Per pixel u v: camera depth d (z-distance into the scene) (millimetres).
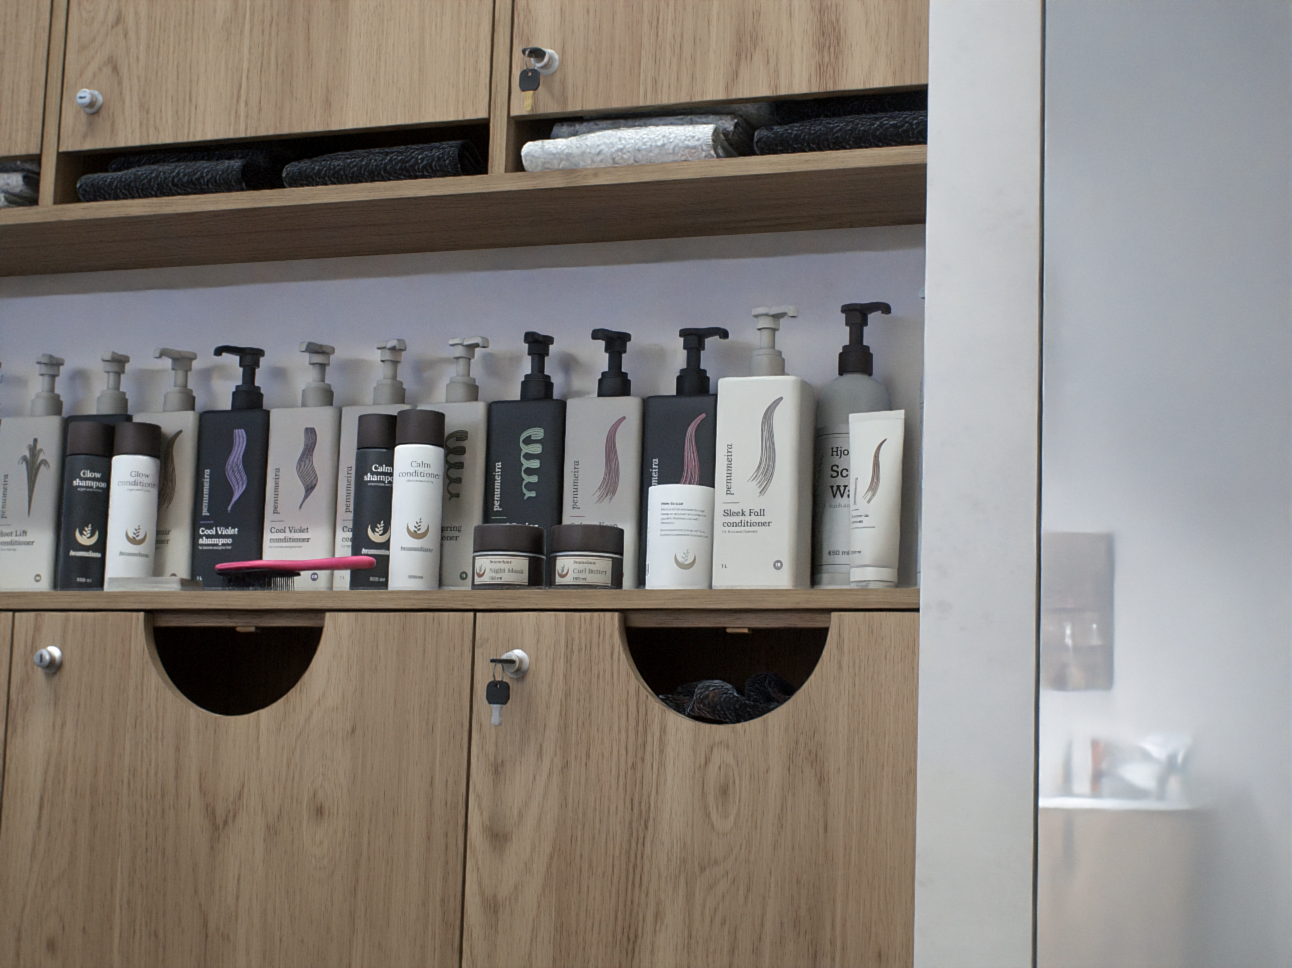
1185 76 1852
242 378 2734
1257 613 1777
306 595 2454
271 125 2555
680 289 2611
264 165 2592
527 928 2321
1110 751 1799
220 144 2616
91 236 2699
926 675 1855
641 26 2422
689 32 2403
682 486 2413
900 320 2521
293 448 2669
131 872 2479
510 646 2368
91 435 2691
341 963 2383
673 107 2411
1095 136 1870
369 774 2401
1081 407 1844
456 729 2376
